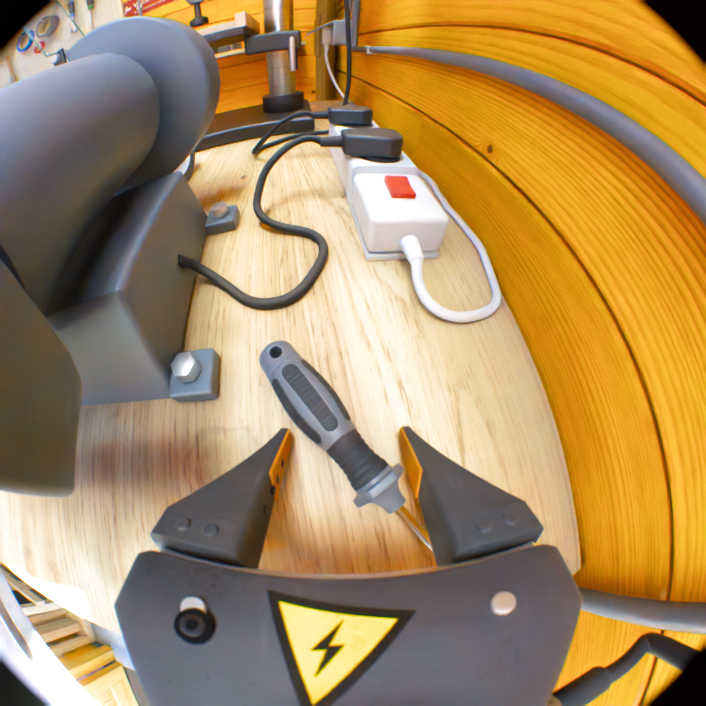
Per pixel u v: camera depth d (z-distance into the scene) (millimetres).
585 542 100
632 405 84
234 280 181
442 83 170
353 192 196
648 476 67
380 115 356
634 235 69
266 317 167
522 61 77
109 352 109
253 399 143
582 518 109
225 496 72
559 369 141
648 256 64
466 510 65
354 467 111
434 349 161
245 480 82
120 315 98
